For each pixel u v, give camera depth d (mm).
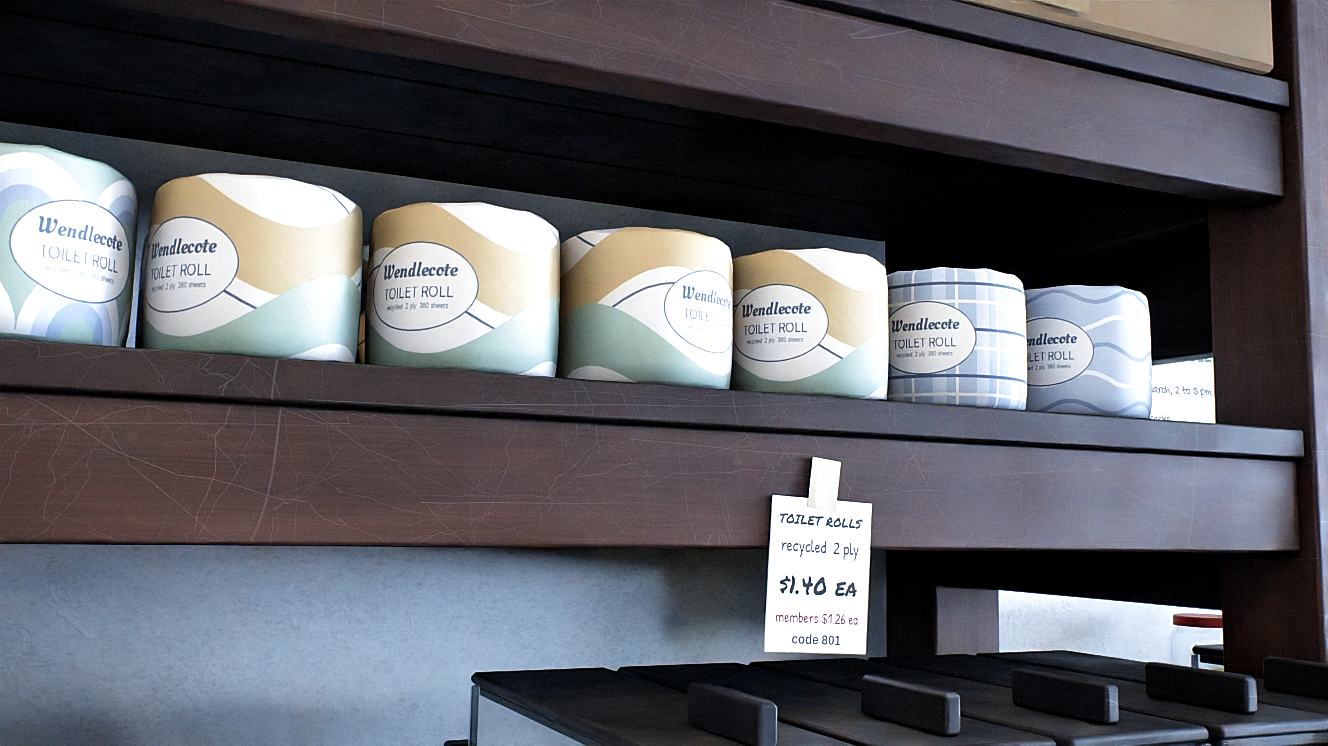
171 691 1069
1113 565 1189
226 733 1084
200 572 1088
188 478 582
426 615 1171
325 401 606
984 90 819
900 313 837
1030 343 889
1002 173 1131
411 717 1155
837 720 686
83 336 597
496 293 675
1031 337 889
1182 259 1139
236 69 901
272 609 1111
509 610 1206
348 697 1132
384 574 1158
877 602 1392
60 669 1034
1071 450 820
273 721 1102
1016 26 828
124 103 982
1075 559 1235
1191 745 688
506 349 676
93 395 569
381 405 619
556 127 1022
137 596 1065
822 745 609
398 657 1155
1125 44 871
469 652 1185
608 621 1250
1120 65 866
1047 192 1183
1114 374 869
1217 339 989
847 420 737
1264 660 849
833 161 1103
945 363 818
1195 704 766
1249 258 967
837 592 727
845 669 921
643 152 1087
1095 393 866
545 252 703
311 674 1120
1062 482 813
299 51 863
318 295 639
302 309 632
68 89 951
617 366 718
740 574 1320
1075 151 849
